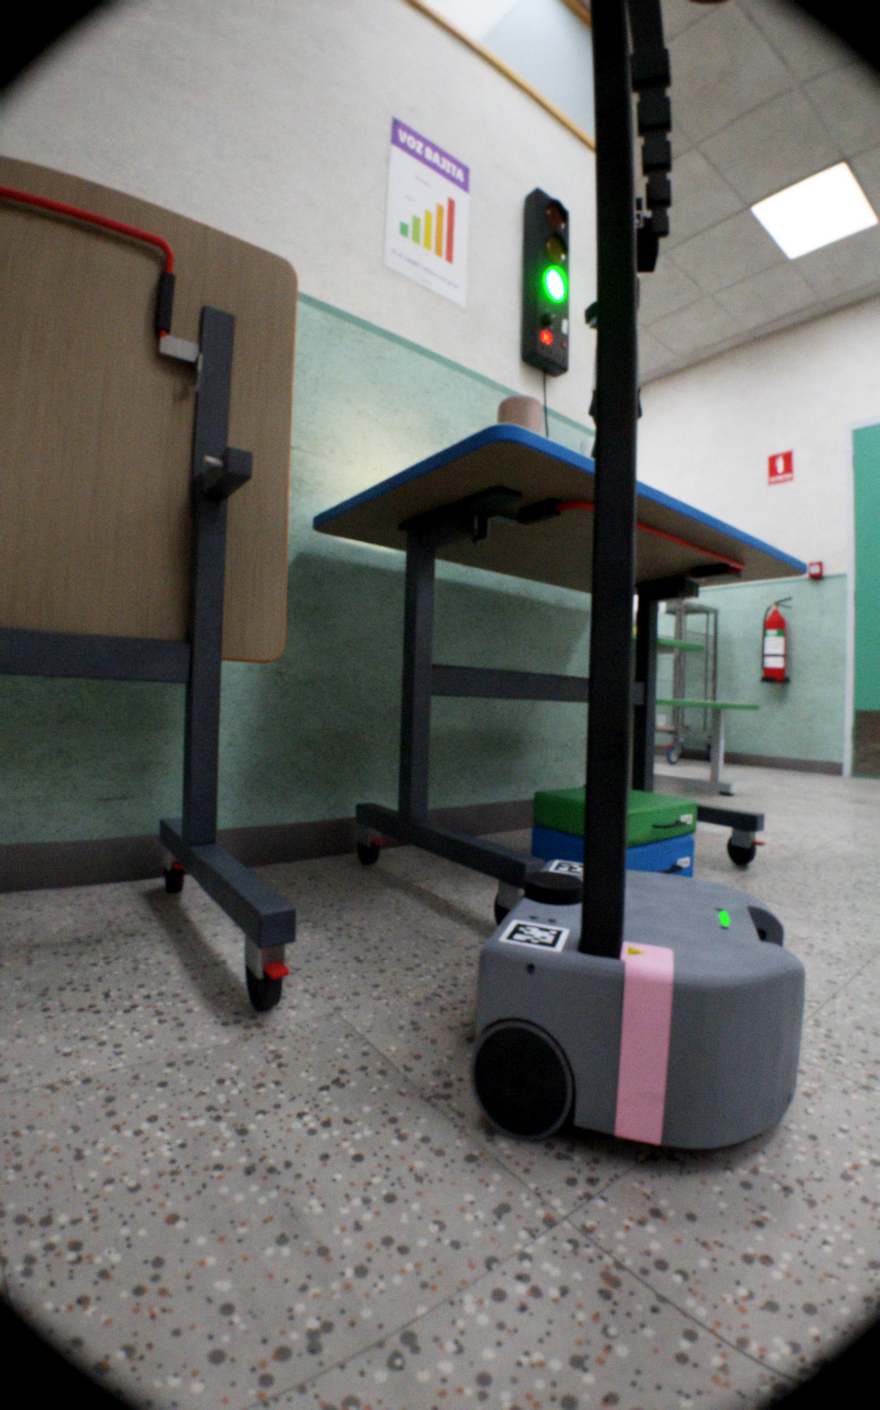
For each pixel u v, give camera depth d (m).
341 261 1.514
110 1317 0.328
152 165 1.209
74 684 1.163
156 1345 0.316
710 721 4.807
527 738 1.968
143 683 1.247
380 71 1.566
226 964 0.881
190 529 1.033
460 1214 0.454
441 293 1.715
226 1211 0.438
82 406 0.921
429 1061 0.669
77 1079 0.574
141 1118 0.532
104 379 0.941
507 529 1.340
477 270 1.803
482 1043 0.558
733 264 3.723
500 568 1.736
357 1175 0.491
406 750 1.292
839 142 2.648
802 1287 0.368
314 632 1.491
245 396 1.095
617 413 0.538
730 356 4.695
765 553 1.418
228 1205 0.444
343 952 0.952
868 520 3.866
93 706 1.186
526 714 1.963
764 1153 0.517
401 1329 0.354
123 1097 0.558
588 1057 0.523
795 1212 0.442
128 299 0.962
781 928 0.669
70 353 0.907
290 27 1.390
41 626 0.886
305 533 1.471
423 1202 0.465
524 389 1.934
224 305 1.068
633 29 0.699
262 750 1.413
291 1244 0.414
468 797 1.813
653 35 0.703
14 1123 0.492
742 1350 0.325
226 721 1.359
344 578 1.540
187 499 1.030
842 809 2.544
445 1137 0.546
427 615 1.296
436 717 1.732
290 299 1.151
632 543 0.535
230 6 1.284
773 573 1.613
